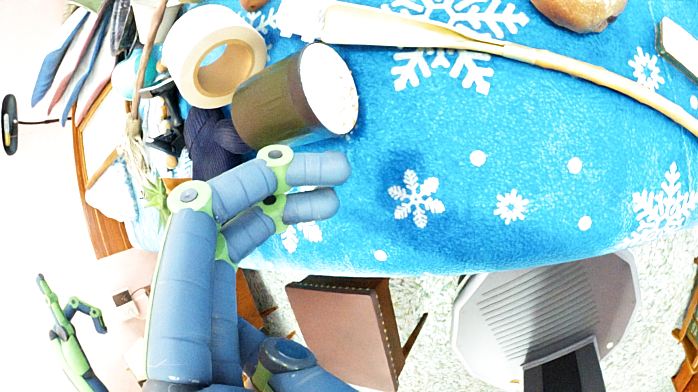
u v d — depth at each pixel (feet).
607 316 1.243
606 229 0.472
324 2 0.721
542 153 0.558
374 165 0.827
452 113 0.669
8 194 1.533
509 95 0.575
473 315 1.961
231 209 0.268
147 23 1.155
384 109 0.771
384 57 0.732
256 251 1.239
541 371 1.479
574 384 1.057
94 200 2.416
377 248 0.880
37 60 1.880
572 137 0.502
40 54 1.911
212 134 1.054
